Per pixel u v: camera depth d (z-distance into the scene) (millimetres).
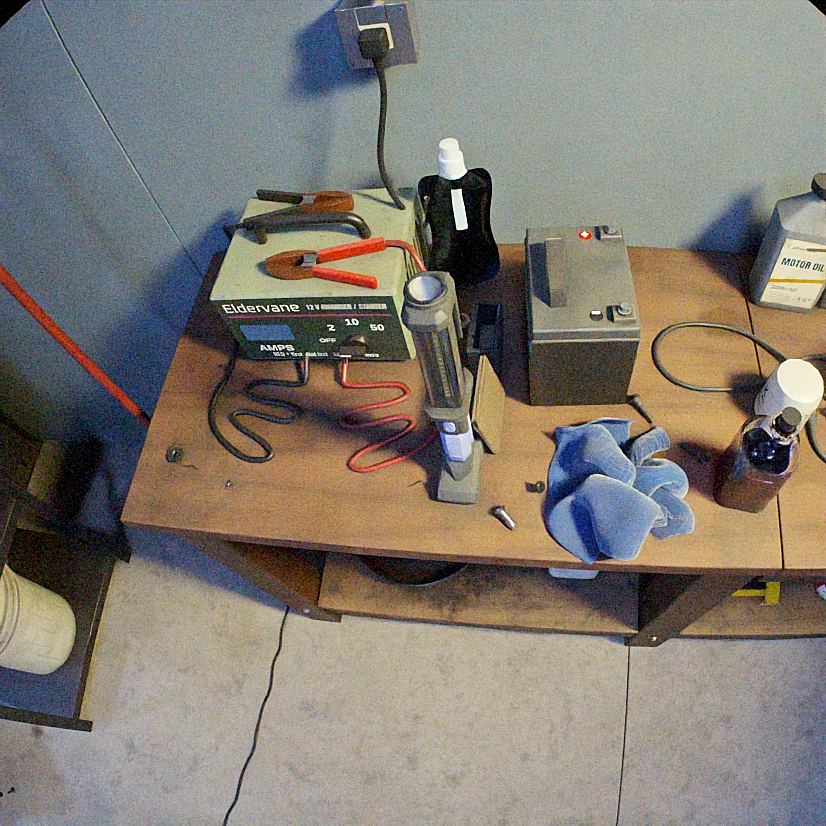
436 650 1560
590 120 743
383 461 823
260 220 784
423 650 1565
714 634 1255
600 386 768
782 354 788
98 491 1948
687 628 1272
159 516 837
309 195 825
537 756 1397
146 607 1731
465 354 881
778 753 1280
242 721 1539
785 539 687
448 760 1425
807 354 796
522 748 1412
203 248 1071
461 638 1565
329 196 820
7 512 1321
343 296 757
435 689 1513
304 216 770
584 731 1406
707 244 905
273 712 1541
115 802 1461
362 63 658
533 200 889
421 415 846
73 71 715
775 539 689
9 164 882
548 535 742
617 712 1414
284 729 1516
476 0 610
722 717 1356
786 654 1393
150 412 1743
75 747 1549
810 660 1371
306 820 1395
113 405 1732
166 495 851
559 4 598
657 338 838
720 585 876
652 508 679
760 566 678
